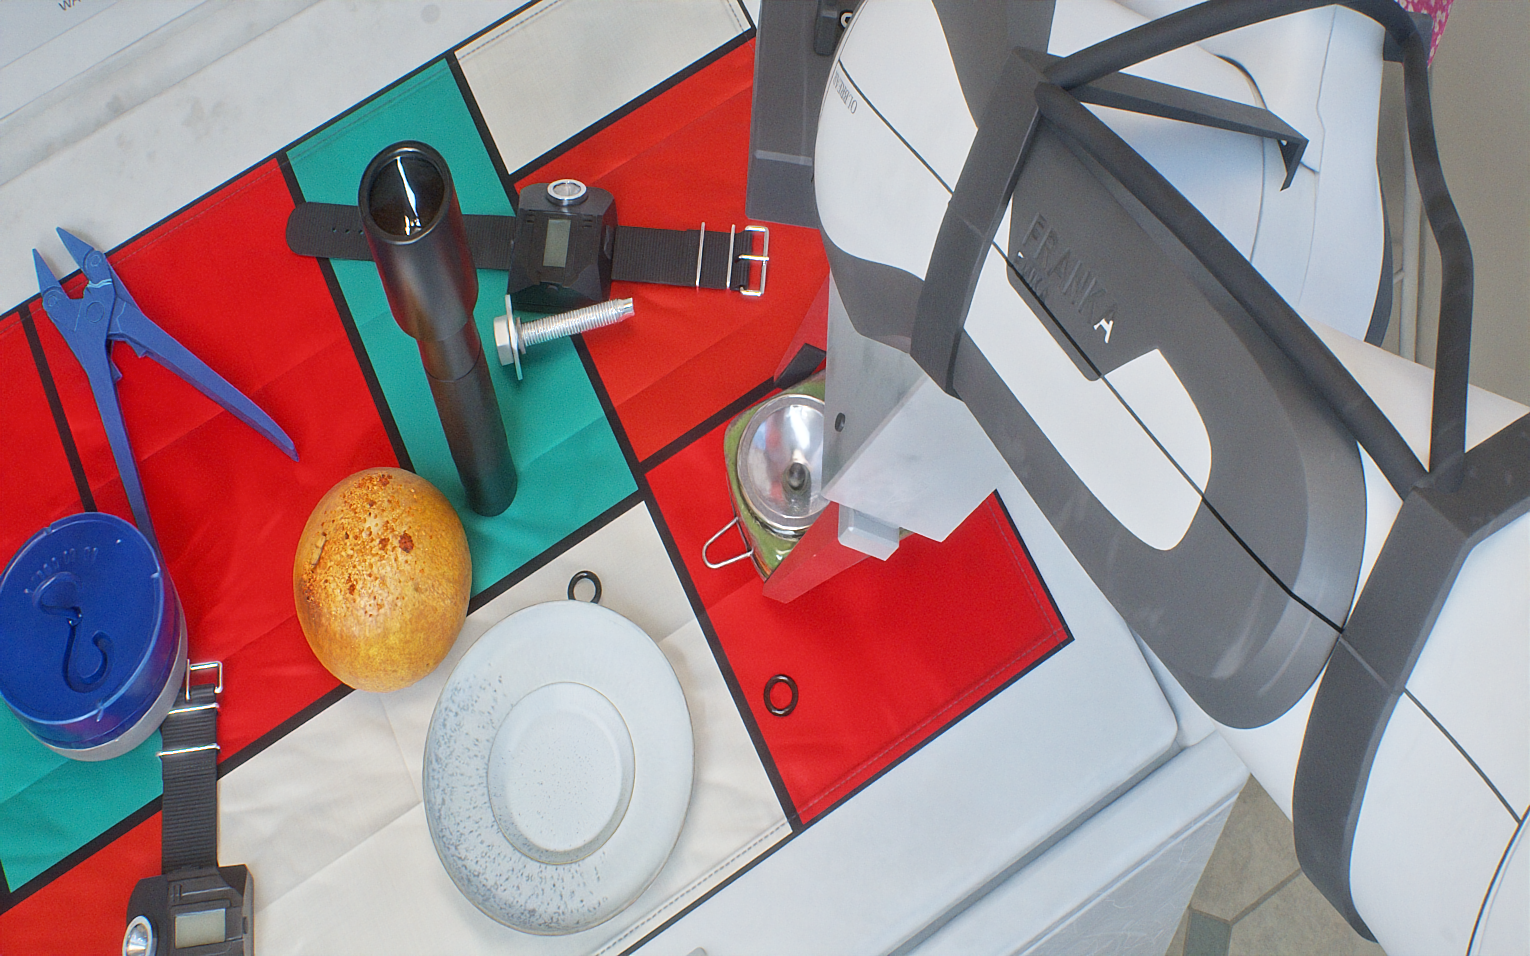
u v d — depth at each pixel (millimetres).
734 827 851
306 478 912
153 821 856
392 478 857
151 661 827
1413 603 378
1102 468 444
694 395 923
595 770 854
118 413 913
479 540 900
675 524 901
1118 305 448
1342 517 393
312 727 870
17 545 903
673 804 838
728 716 868
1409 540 379
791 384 910
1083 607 884
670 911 838
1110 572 439
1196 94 538
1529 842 357
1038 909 853
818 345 889
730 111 978
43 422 925
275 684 877
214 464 916
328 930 838
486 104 982
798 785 857
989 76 512
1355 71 573
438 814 836
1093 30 543
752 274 946
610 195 950
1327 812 398
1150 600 426
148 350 928
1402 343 1663
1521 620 373
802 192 681
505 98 983
